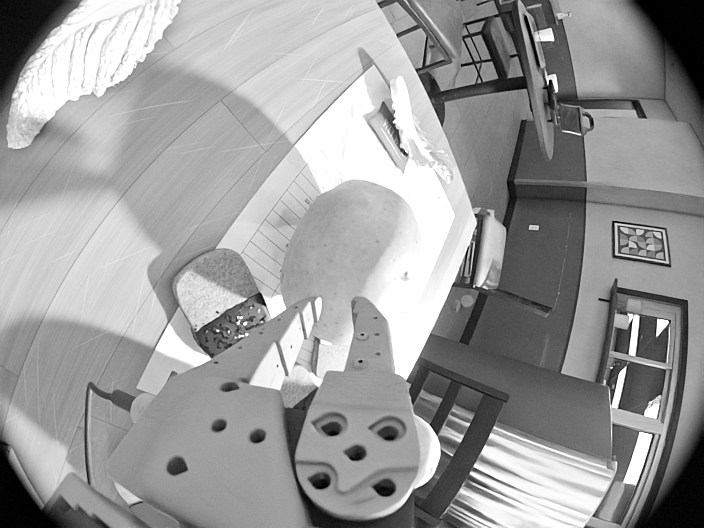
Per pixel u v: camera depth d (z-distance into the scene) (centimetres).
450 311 215.1
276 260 16.7
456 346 109.1
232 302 14.2
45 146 6.7
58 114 6.7
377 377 5.4
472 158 209.7
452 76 173.6
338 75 17.5
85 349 9.3
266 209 15.7
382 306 13.2
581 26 226.0
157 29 7.9
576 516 35.4
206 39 10.8
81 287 9.1
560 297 206.3
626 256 178.5
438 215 30.0
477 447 53.9
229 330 14.1
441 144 28.9
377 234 12.6
